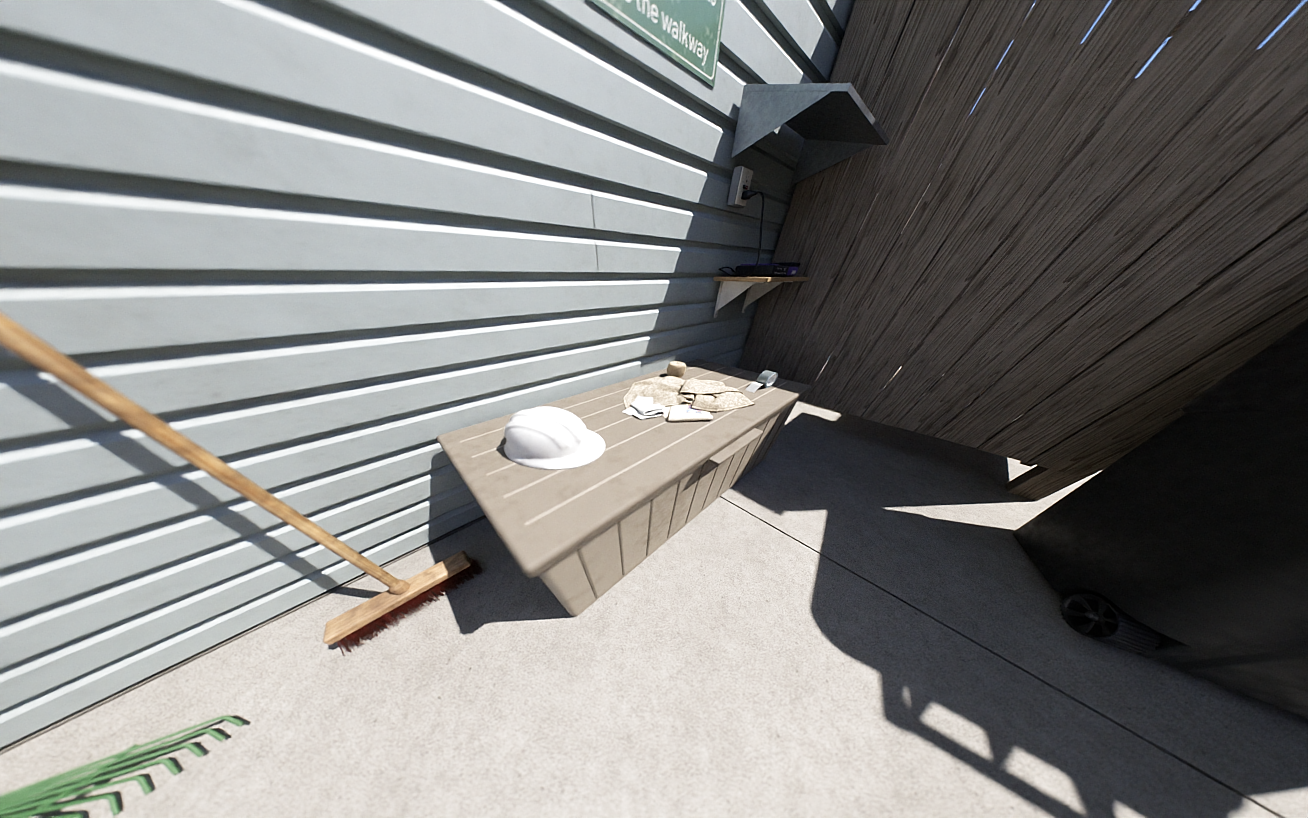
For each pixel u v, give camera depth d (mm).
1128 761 525
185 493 499
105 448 419
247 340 461
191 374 434
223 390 463
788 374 1580
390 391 621
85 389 338
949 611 757
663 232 868
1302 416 525
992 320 970
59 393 373
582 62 534
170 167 341
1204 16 576
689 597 785
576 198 655
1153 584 613
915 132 887
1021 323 931
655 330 1117
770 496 1144
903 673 639
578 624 723
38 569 443
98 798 462
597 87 569
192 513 530
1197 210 669
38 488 401
